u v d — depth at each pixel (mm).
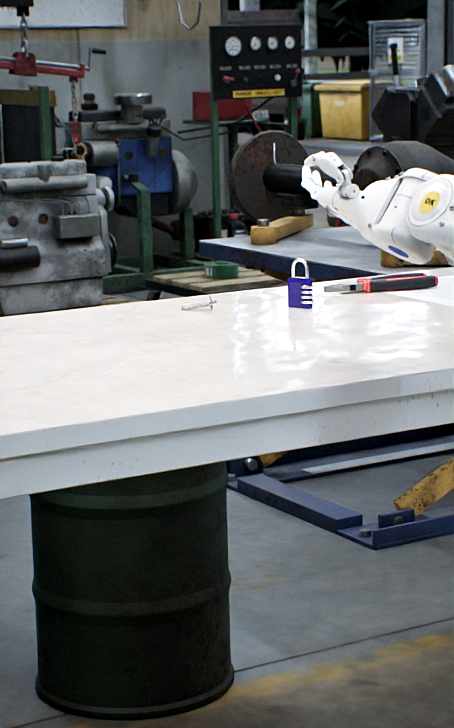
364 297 2700
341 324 2451
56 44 8553
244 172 4833
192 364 2176
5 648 3382
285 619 3504
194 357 2224
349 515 4112
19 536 4145
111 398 1980
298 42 8402
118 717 3007
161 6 8826
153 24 8818
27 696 3131
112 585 2964
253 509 4328
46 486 1858
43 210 6648
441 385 2105
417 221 1905
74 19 8569
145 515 2941
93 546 2957
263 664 3260
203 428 1949
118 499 2930
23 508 4394
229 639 3153
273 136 4865
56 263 6669
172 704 3023
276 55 8347
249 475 4620
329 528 4115
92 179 6741
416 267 3941
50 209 6663
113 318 2556
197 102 8750
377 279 2774
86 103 8206
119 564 2955
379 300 2665
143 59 8819
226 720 2996
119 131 8159
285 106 17734
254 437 1987
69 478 1870
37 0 8450
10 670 3263
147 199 8109
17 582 3792
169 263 8752
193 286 7285
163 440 1924
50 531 3005
